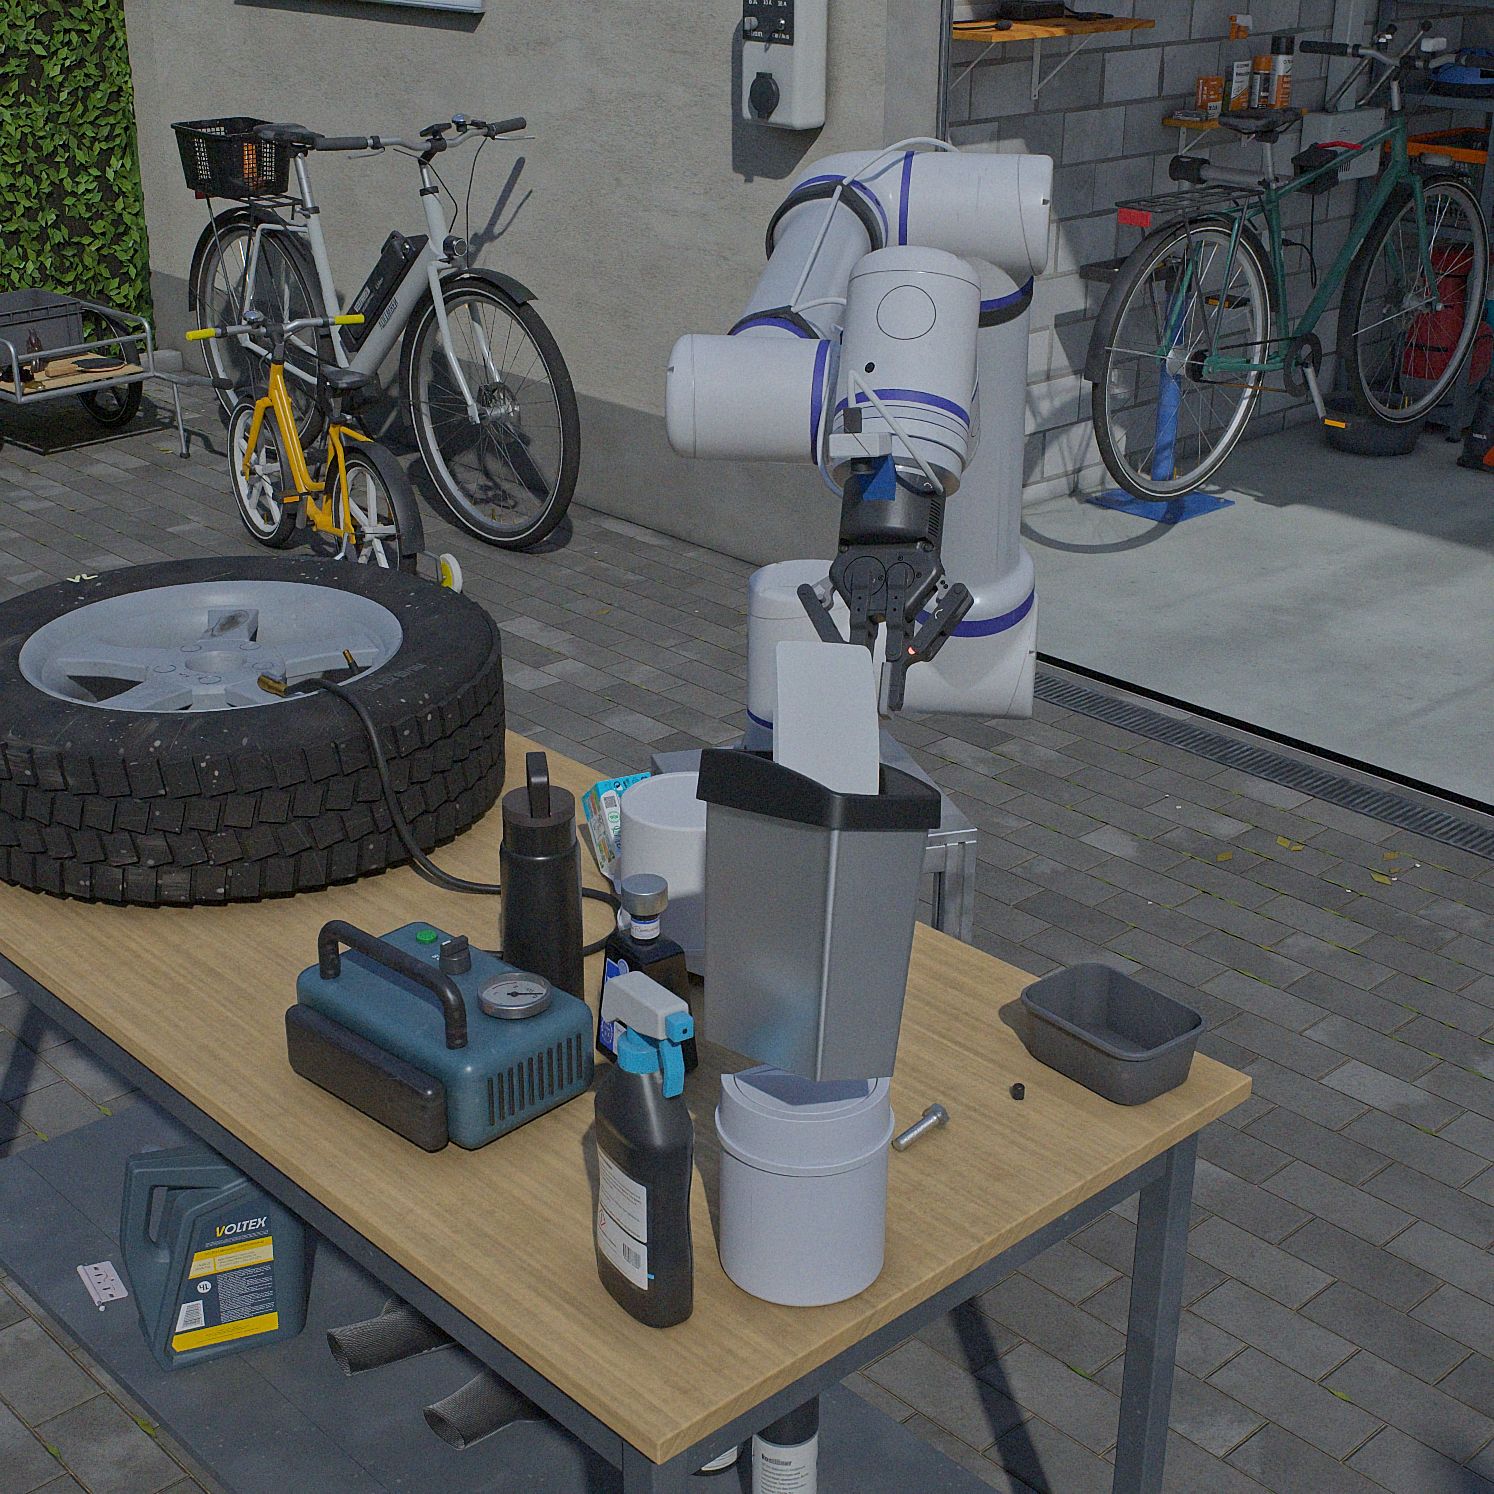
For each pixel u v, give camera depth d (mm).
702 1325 1616
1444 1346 2780
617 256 5743
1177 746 4572
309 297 6114
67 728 2169
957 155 2205
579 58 5645
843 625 2613
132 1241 2353
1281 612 5343
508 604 5365
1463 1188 3102
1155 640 5156
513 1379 1687
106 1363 2432
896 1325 1730
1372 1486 2546
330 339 6145
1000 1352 2767
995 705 2618
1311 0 6373
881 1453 2302
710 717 4702
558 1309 1632
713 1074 1937
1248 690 4865
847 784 1532
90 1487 2535
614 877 2256
